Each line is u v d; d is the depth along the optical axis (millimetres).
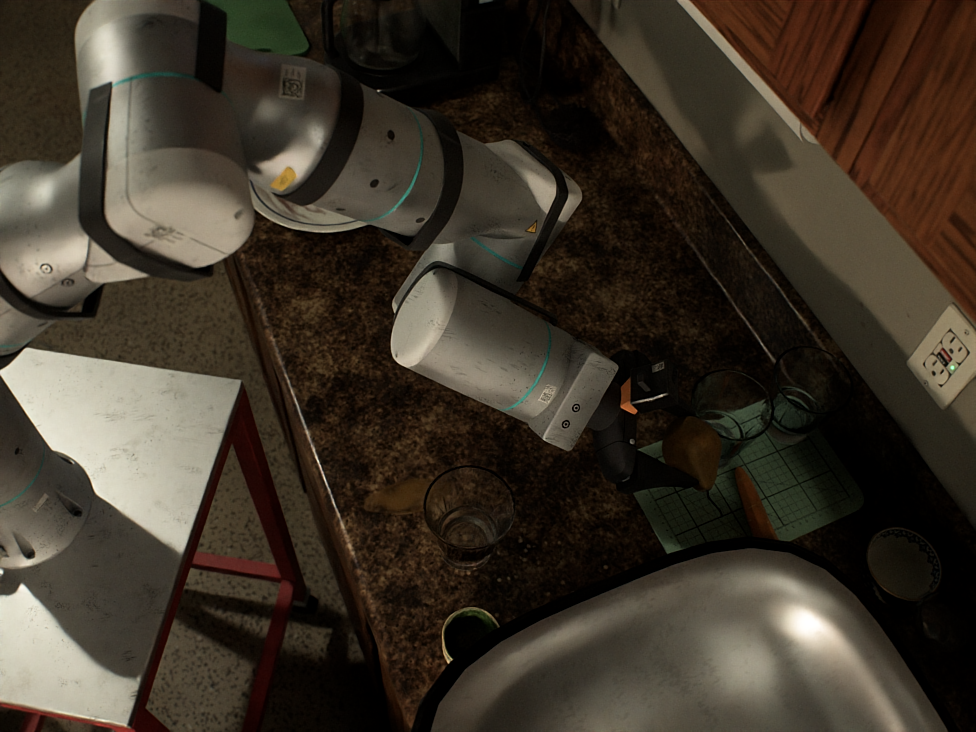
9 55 2877
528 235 871
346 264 1281
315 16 1604
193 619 1886
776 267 1201
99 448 1140
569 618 797
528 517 1080
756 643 859
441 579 1029
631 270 1311
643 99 1378
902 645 808
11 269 585
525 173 842
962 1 434
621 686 831
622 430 912
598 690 826
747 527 1089
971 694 989
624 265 1316
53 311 622
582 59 1488
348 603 1630
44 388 1184
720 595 836
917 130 489
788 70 573
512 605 1017
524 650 778
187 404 1186
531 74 1549
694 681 844
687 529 1082
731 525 1089
